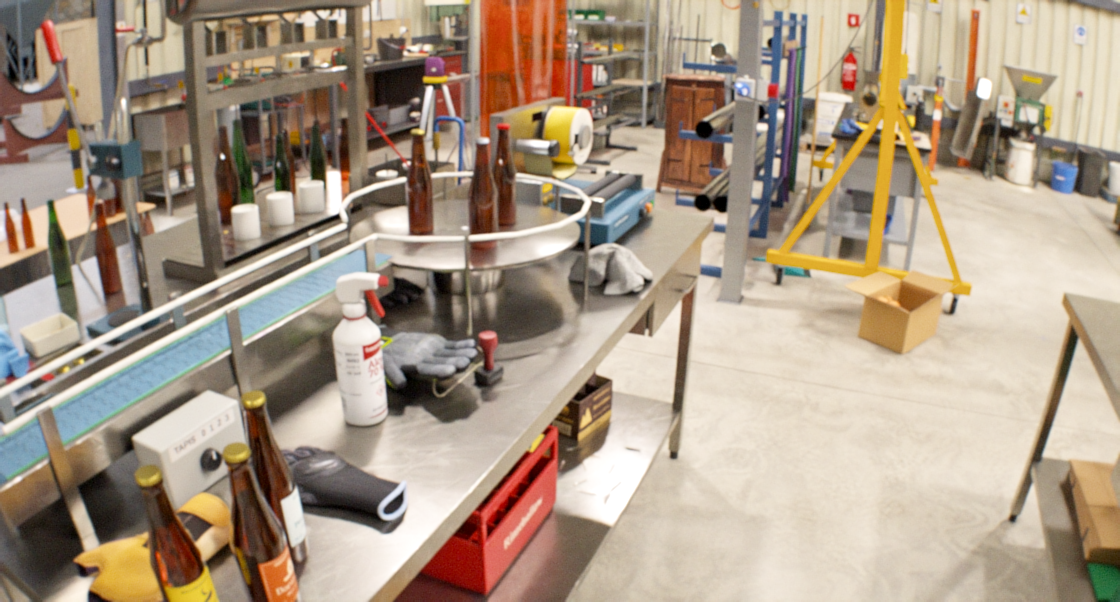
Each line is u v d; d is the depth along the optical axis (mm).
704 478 2479
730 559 2094
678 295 2074
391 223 1752
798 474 2487
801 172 6940
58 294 1649
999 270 4503
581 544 1875
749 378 3141
